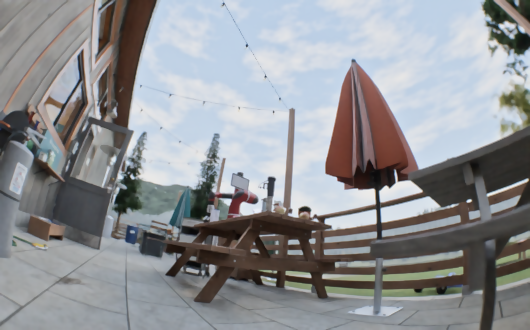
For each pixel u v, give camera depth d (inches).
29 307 10.61
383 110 65.10
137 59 132.14
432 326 25.25
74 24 49.75
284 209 66.36
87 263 52.87
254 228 67.35
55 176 75.63
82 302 22.47
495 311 17.79
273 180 73.52
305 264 74.44
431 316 31.43
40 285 18.40
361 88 77.04
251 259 63.07
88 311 20.49
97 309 22.95
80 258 55.22
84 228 96.46
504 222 8.56
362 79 79.02
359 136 66.00
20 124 32.15
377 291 48.91
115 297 32.89
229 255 59.50
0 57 18.85
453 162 24.75
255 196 96.31
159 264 124.92
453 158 24.89
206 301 51.85
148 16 99.93
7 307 6.72
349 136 71.88
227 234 113.34
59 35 43.65
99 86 149.56
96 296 28.47
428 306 40.57
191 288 68.90
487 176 25.98
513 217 7.97
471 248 10.49
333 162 67.88
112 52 109.51
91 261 58.79
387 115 65.90
